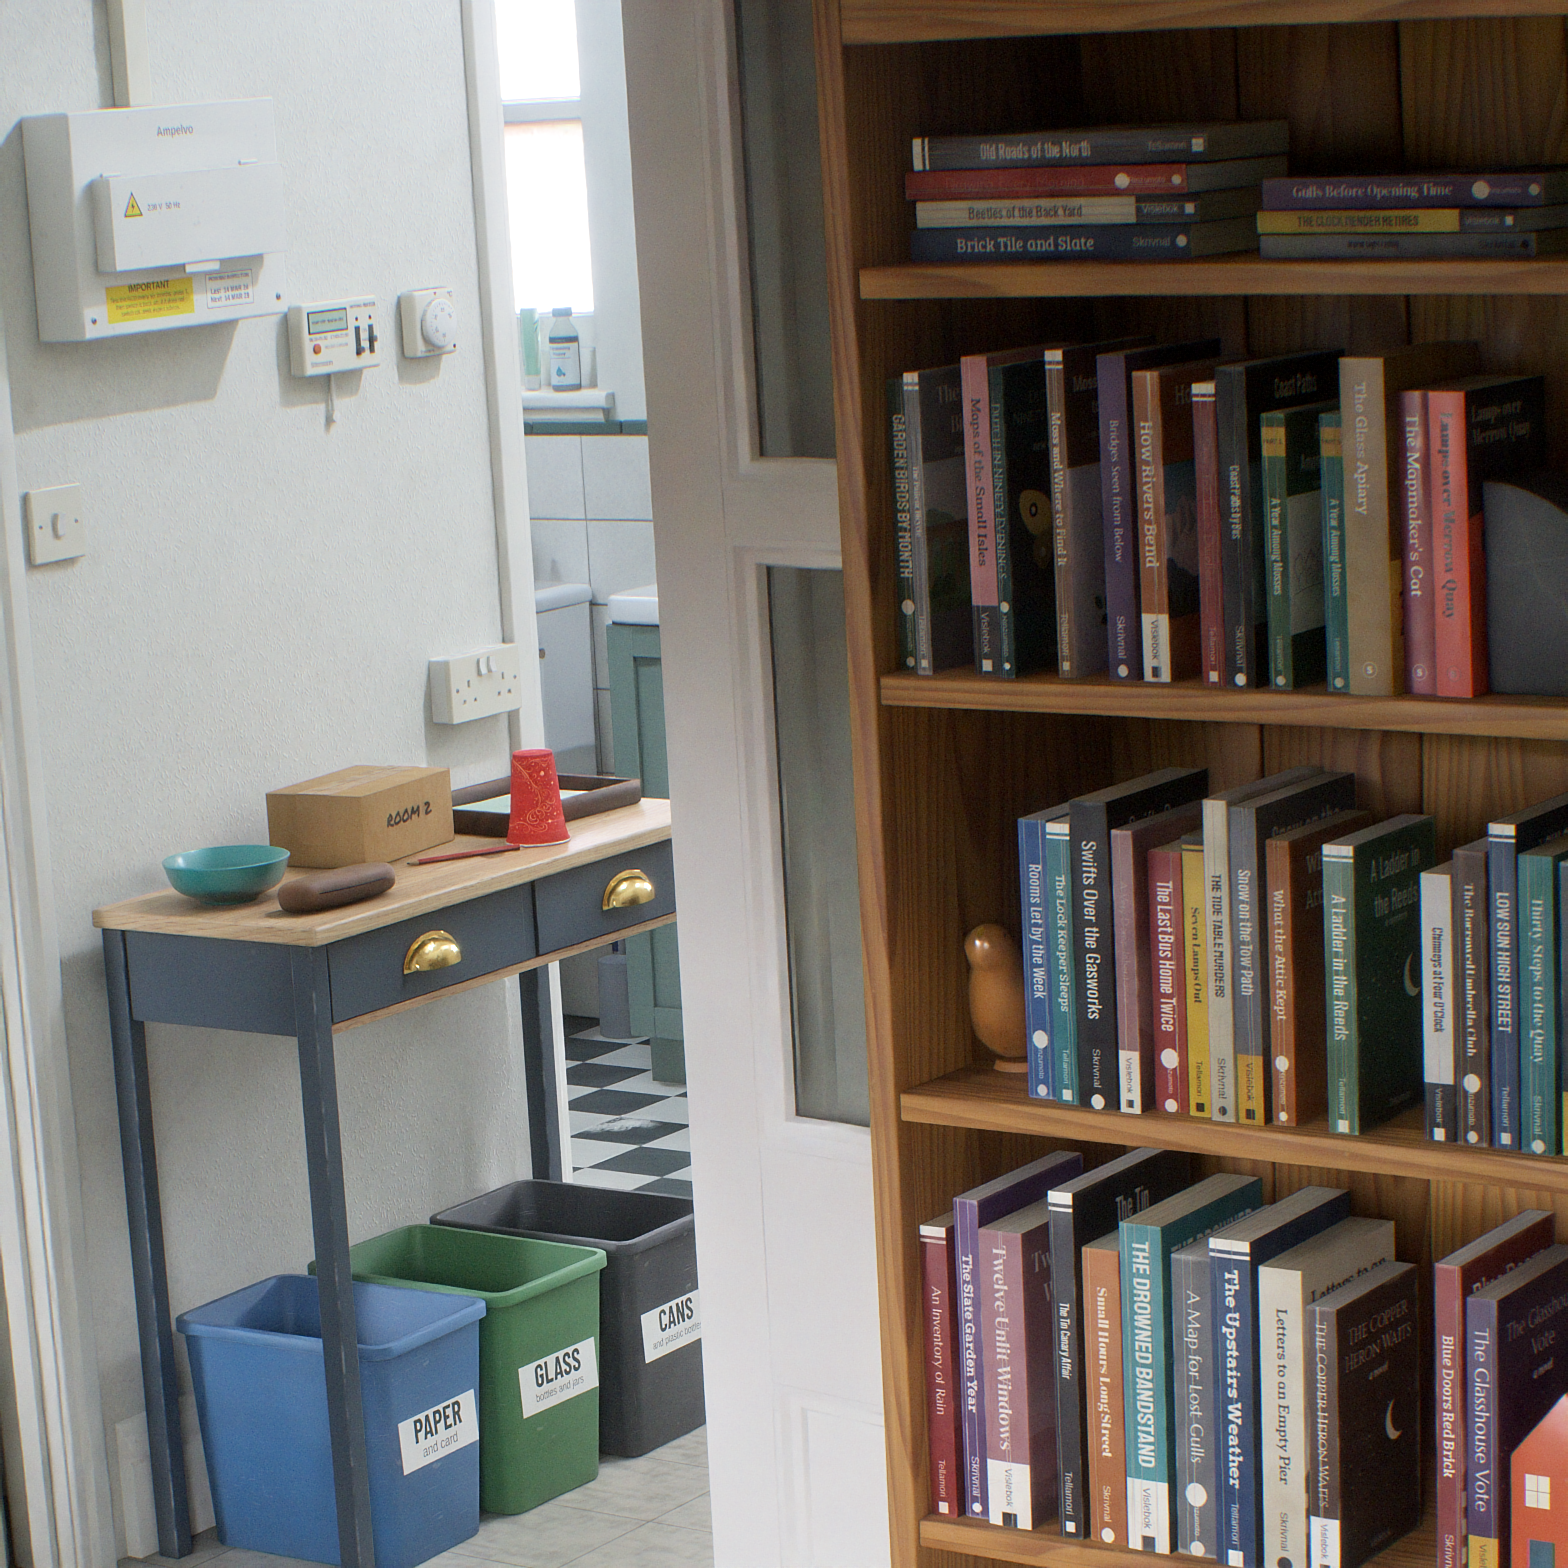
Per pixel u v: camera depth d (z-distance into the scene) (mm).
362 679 5514
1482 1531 2661
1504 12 2388
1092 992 2729
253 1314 5392
